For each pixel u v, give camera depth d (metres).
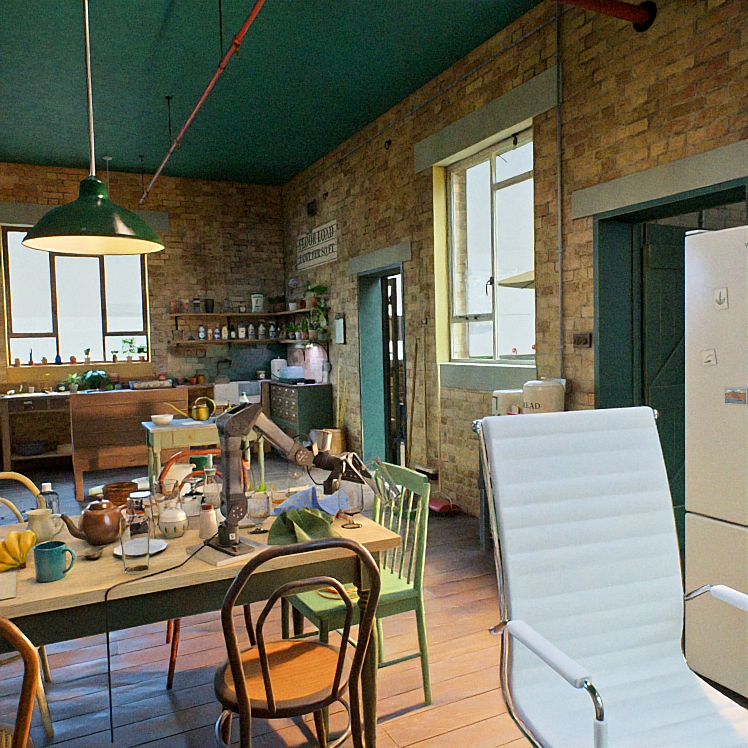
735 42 2.998
